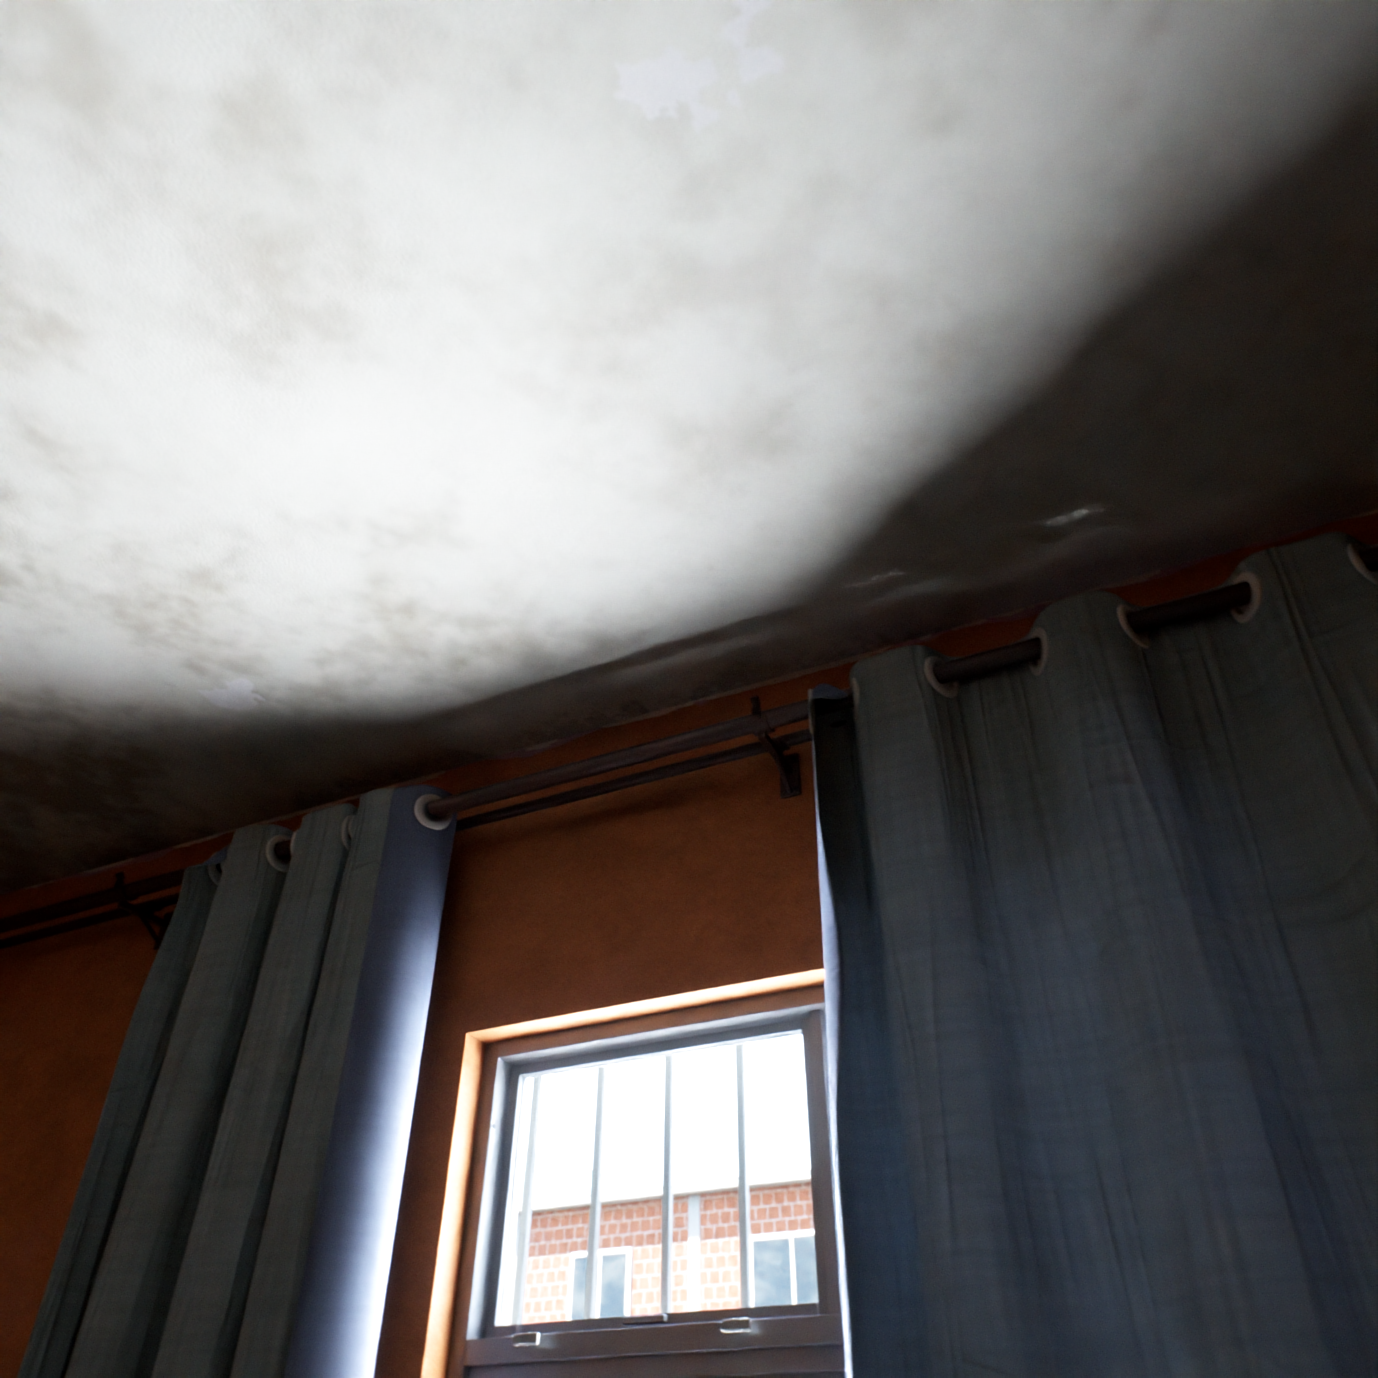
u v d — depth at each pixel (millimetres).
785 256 1174
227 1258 1447
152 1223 1536
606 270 1187
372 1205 1429
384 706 1829
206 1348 1389
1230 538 1512
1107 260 1179
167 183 1115
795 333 1249
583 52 1013
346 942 1661
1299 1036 1109
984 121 1062
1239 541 1516
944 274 1191
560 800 1753
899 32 1000
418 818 1761
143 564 1557
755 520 1484
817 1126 1421
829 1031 1266
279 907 1782
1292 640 1283
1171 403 1329
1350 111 1059
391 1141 1482
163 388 1315
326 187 1116
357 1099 1498
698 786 1713
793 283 1199
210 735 1898
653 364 1283
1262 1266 971
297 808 2095
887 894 1324
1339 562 1311
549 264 1182
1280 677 1281
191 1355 1386
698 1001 1551
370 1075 1518
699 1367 1323
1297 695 1251
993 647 1613
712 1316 1368
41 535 1513
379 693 1800
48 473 1423
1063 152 1086
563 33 1001
